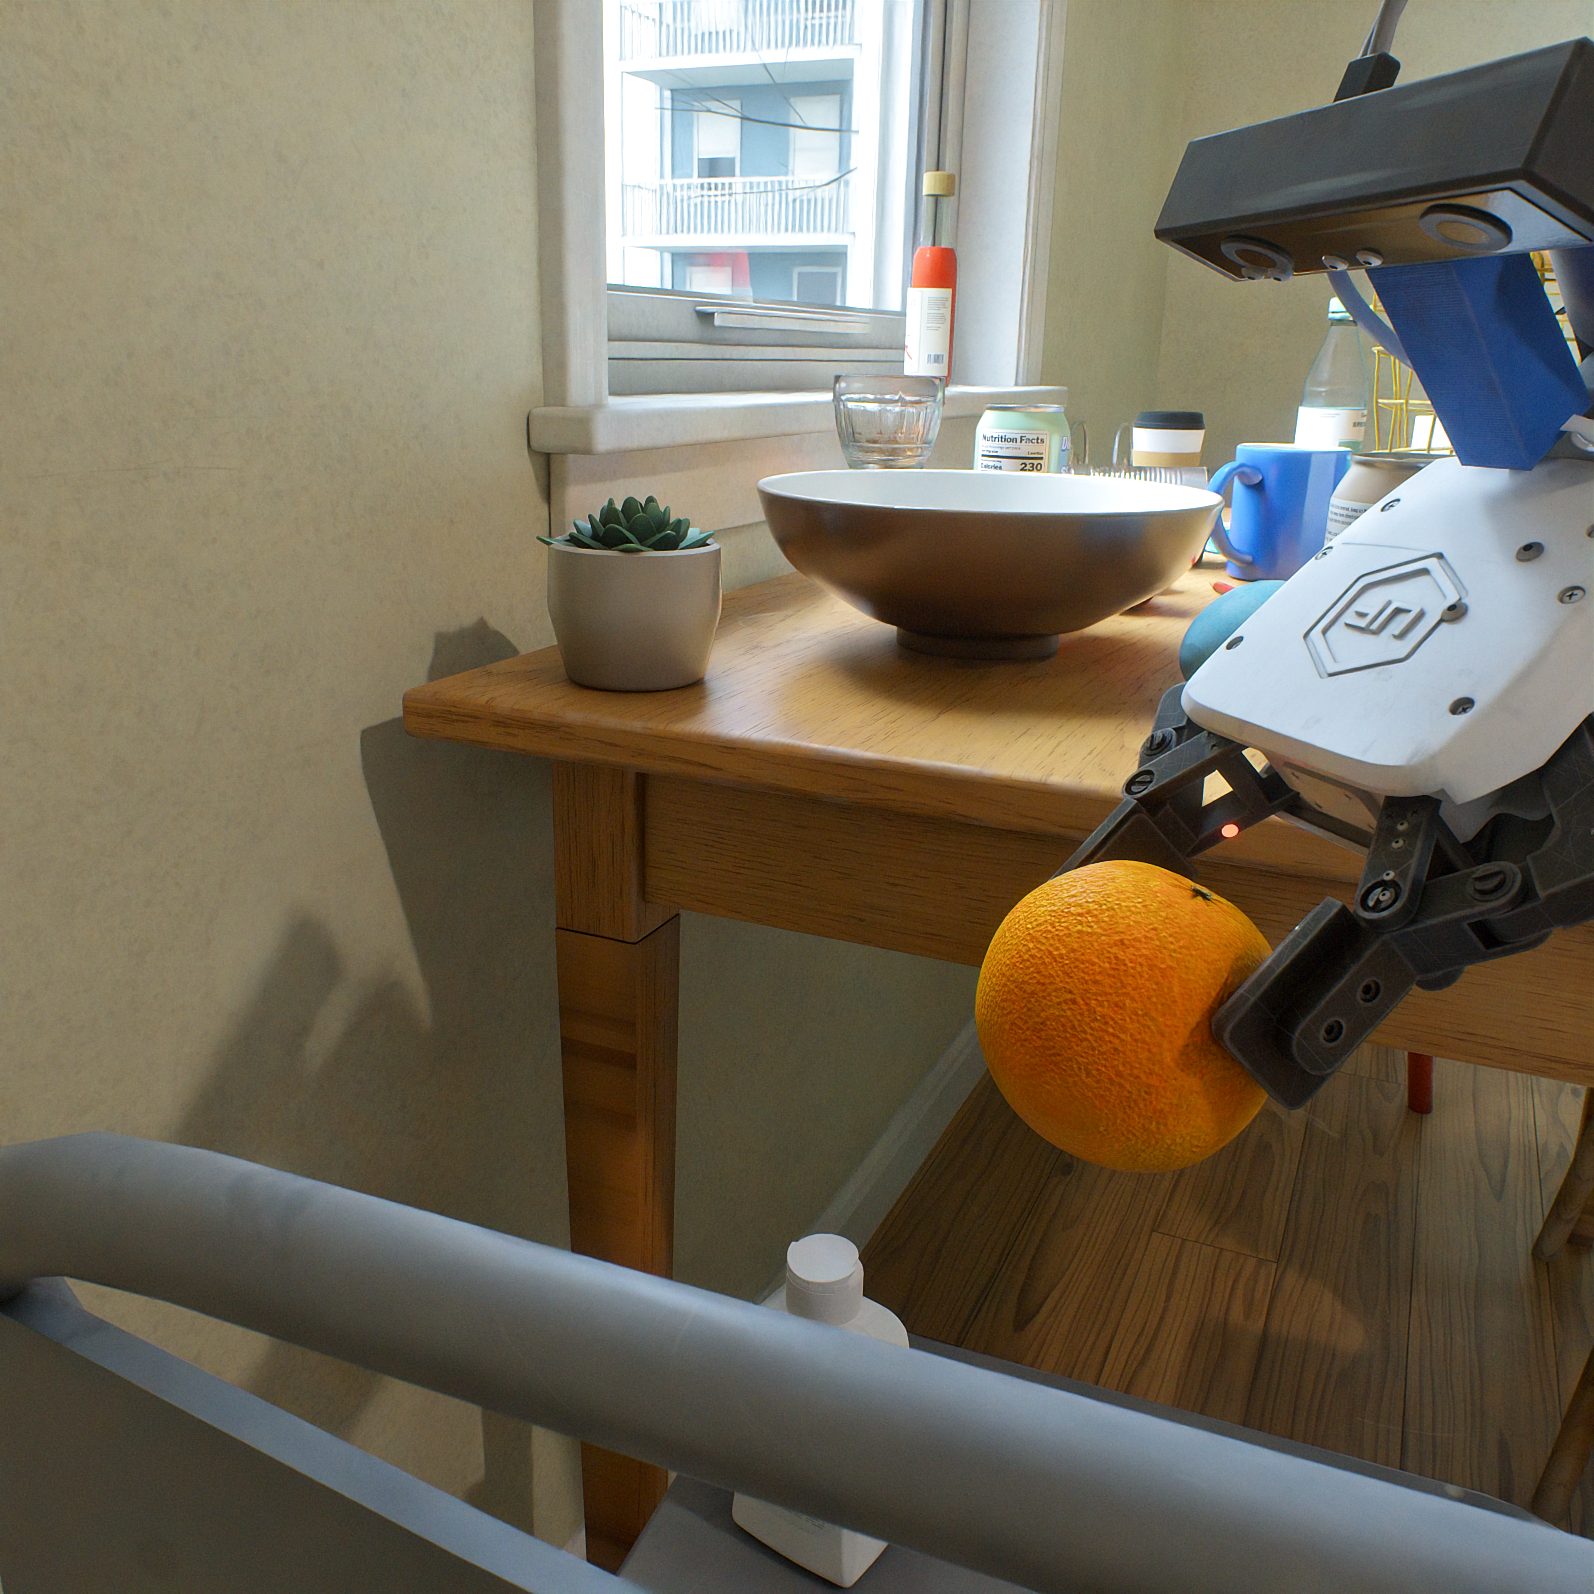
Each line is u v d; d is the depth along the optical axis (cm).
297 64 60.0
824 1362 17.3
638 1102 74.5
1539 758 31.2
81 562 53.9
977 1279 147.5
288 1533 22.4
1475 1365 136.5
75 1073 57.0
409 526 70.7
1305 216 31.8
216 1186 20.6
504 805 81.7
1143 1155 33.5
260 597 62.4
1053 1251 152.4
